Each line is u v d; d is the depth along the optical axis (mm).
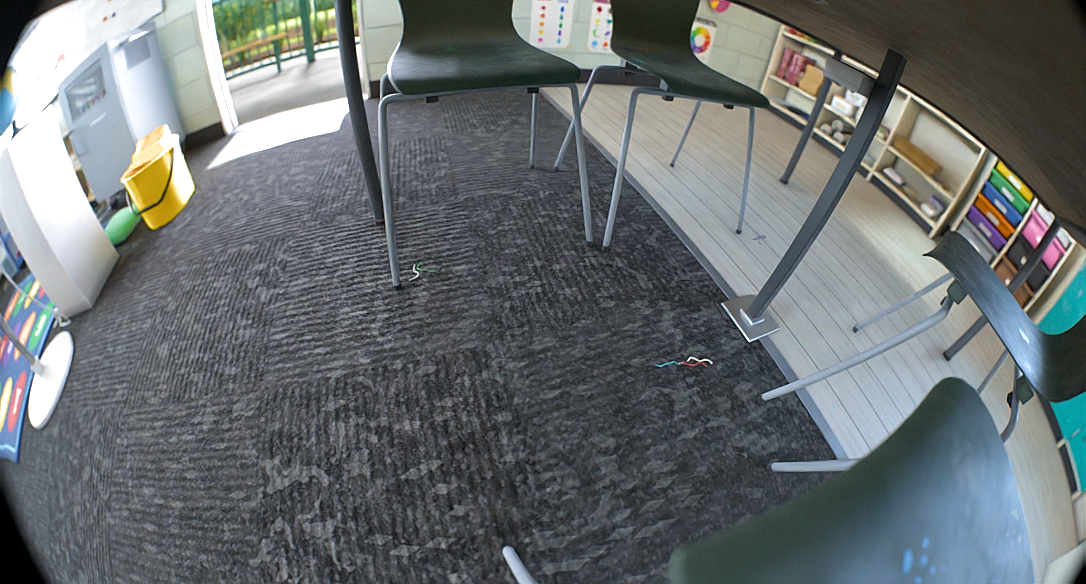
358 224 857
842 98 1743
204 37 894
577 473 503
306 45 2464
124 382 396
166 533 251
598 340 685
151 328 516
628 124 713
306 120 1396
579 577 391
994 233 876
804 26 664
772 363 679
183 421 410
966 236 1071
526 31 1657
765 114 2269
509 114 1480
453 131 1306
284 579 301
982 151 876
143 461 314
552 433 546
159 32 676
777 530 116
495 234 875
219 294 634
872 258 1051
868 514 111
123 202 877
